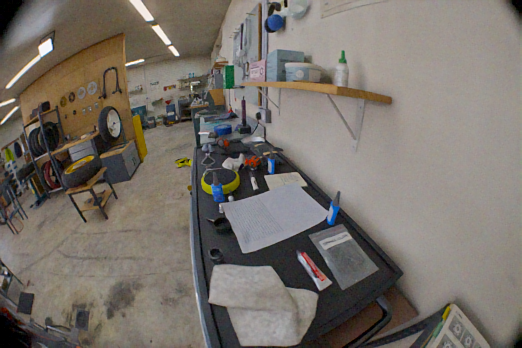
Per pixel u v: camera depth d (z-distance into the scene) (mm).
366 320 437
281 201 573
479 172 149
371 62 339
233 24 1573
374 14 255
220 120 1679
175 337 659
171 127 5144
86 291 674
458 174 198
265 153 807
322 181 689
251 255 391
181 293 956
